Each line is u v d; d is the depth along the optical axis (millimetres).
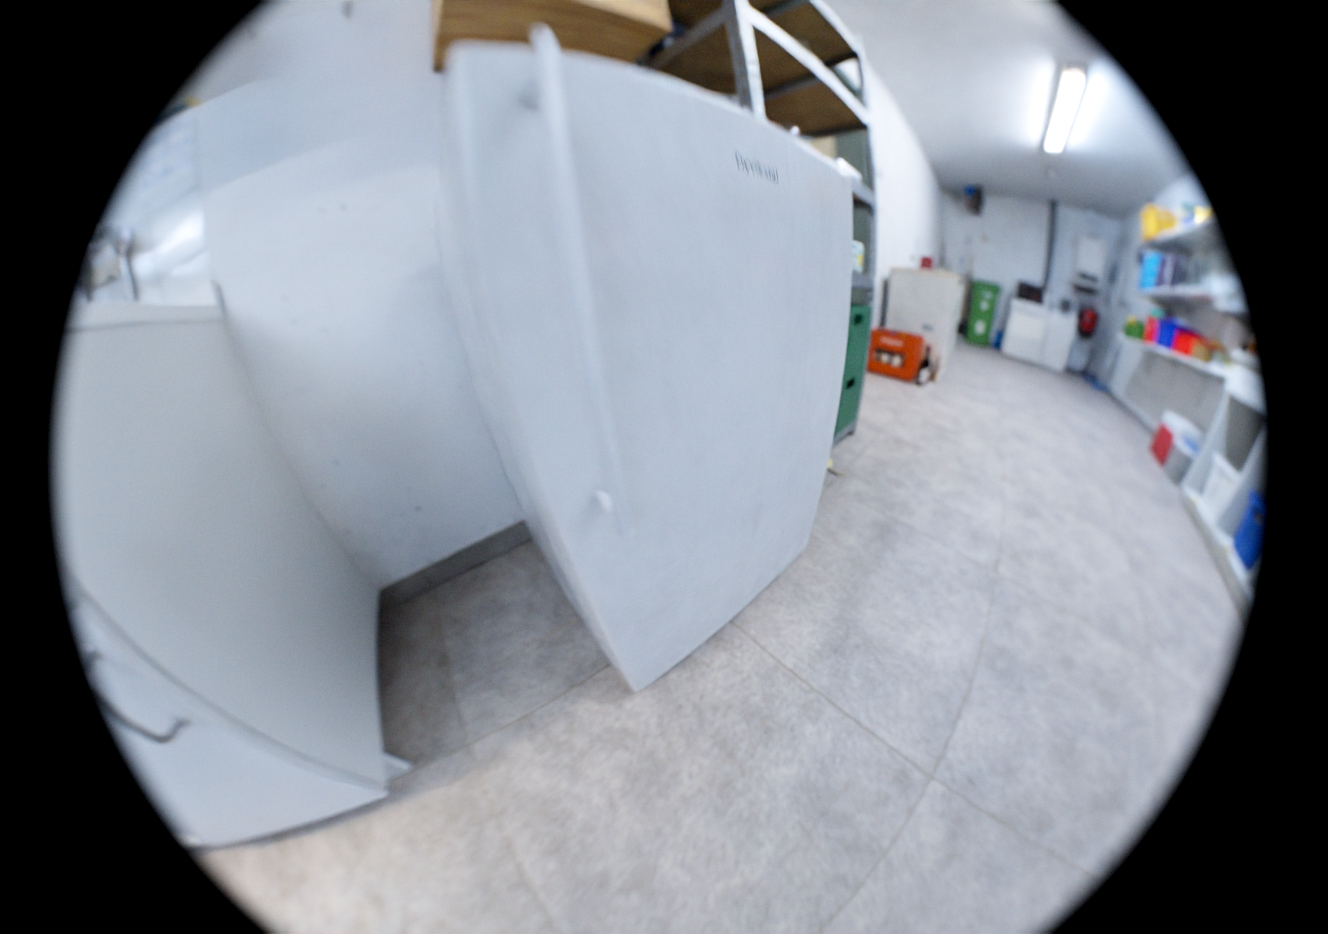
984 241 2745
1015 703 297
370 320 469
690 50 389
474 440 726
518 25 228
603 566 304
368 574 630
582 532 271
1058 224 1639
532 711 490
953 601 545
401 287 484
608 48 348
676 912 186
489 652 602
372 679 425
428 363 588
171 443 128
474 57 75
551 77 83
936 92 915
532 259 162
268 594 260
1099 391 1690
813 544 797
